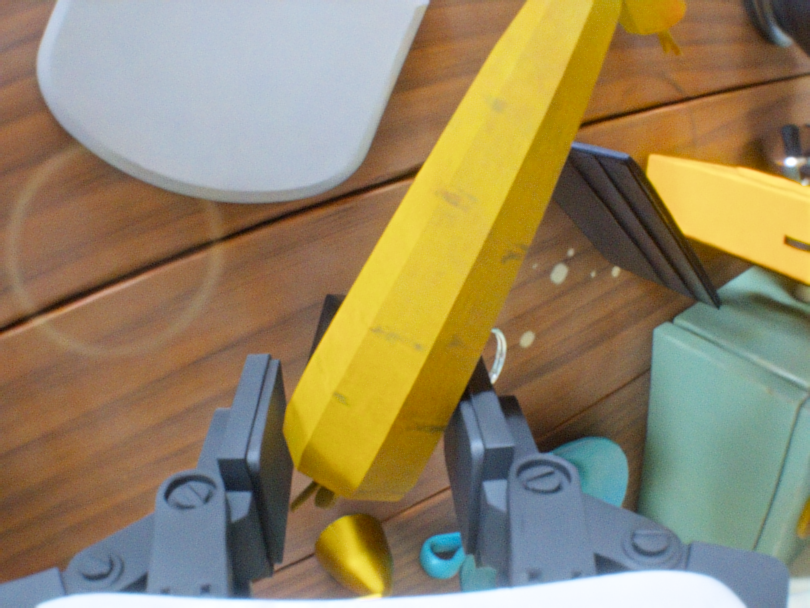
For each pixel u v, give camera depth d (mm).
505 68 94
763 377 268
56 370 181
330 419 112
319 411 113
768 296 328
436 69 212
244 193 193
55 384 183
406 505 281
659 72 266
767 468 272
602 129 260
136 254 184
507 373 282
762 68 310
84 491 200
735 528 307
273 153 192
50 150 158
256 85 181
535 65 92
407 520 286
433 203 101
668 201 268
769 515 278
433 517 294
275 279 211
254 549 99
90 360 187
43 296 172
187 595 72
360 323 109
